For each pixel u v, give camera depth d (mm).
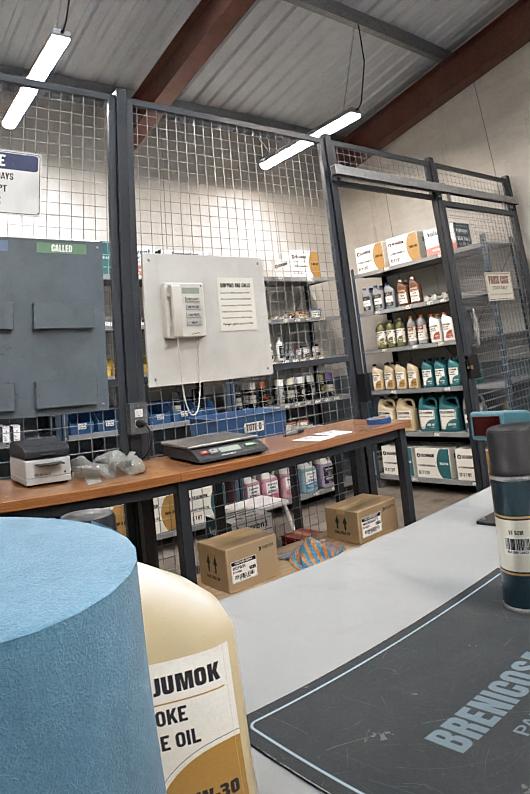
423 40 4814
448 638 500
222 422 2487
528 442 567
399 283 4831
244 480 4091
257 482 4127
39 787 85
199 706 275
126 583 128
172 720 267
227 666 293
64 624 104
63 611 108
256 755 352
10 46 3893
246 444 1987
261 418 2607
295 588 697
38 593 117
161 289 2318
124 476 1731
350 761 330
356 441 2249
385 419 2405
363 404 2830
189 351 2327
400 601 614
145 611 287
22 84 2229
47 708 93
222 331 2451
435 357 4678
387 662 472
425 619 551
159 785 117
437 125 5162
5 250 2000
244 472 1906
